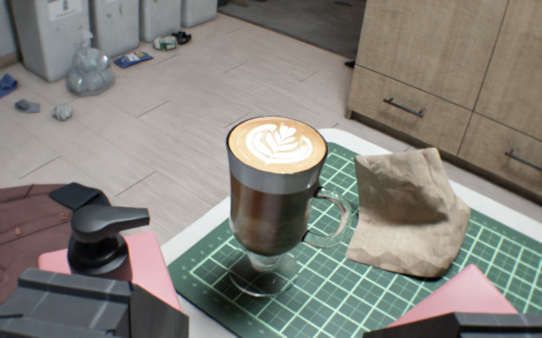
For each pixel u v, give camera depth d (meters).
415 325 0.120
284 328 0.401
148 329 0.111
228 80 2.264
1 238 1.311
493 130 1.664
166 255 0.459
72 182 1.554
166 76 2.252
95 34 2.257
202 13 2.771
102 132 1.852
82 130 1.853
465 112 1.703
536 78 1.481
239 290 0.429
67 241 1.347
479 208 0.551
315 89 2.262
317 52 2.604
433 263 0.448
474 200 0.562
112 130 1.868
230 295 0.424
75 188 1.531
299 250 0.474
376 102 1.922
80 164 1.685
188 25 2.735
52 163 1.676
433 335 0.106
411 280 0.452
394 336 0.138
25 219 1.393
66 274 0.097
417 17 1.649
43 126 1.855
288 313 0.413
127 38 2.392
